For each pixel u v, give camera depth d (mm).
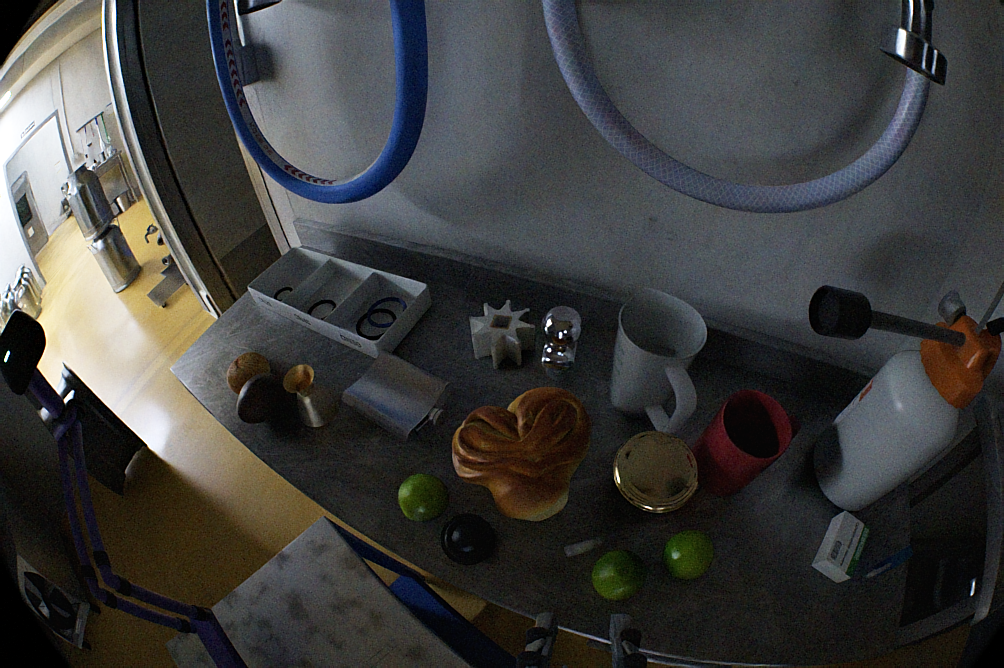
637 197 454
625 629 167
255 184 770
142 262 2276
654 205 452
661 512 296
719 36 286
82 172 1349
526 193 518
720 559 304
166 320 1730
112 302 1899
